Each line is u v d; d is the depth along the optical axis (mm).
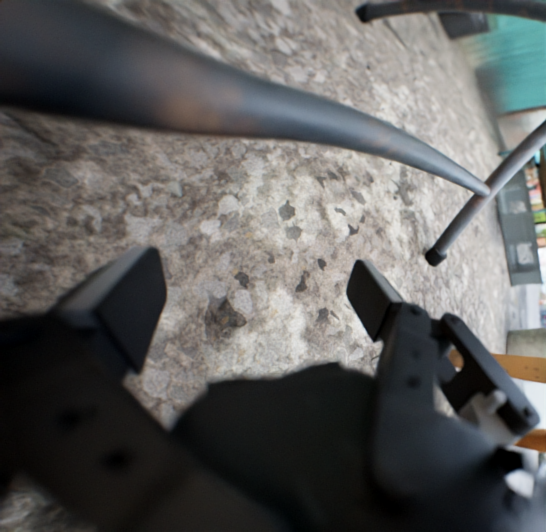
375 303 80
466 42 633
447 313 90
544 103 1638
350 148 51
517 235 937
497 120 2068
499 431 62
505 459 51
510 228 933
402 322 66
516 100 1605
